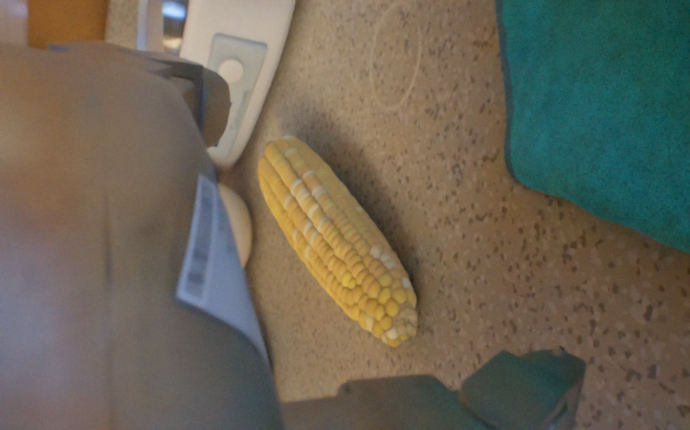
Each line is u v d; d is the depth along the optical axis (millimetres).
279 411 56
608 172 178
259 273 487
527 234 220
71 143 61
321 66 385
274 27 410
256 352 58
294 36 428
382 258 272
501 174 232
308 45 405
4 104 63
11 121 60
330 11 375
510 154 220
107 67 87
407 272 290
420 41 284
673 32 164
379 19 320
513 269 226
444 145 265
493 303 235
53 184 55
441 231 266
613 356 187
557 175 195
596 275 193
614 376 187
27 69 74
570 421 108
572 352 201
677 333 169
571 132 194
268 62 430
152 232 57
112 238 54
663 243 166
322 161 352
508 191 229
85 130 64
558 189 195
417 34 287
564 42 203
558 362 117
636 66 175
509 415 89
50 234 51
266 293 470
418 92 285
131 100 77
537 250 215
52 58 82
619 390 185
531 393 98
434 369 269
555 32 207
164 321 51
